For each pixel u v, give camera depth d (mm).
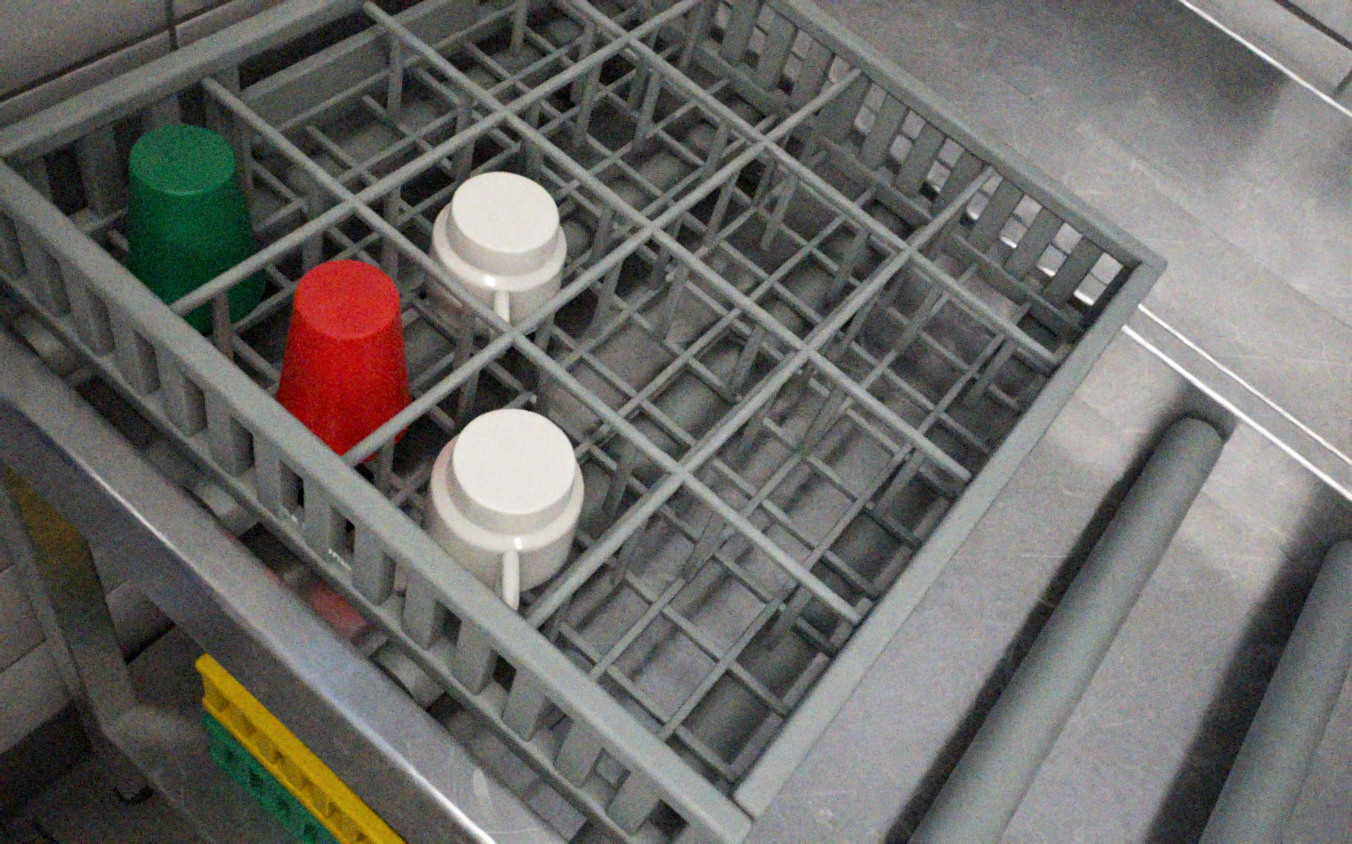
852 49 847
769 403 683
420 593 558
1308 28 875
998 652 791
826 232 860
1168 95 940
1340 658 790
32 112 717
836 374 684
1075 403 940
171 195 602
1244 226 964
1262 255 969
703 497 614
